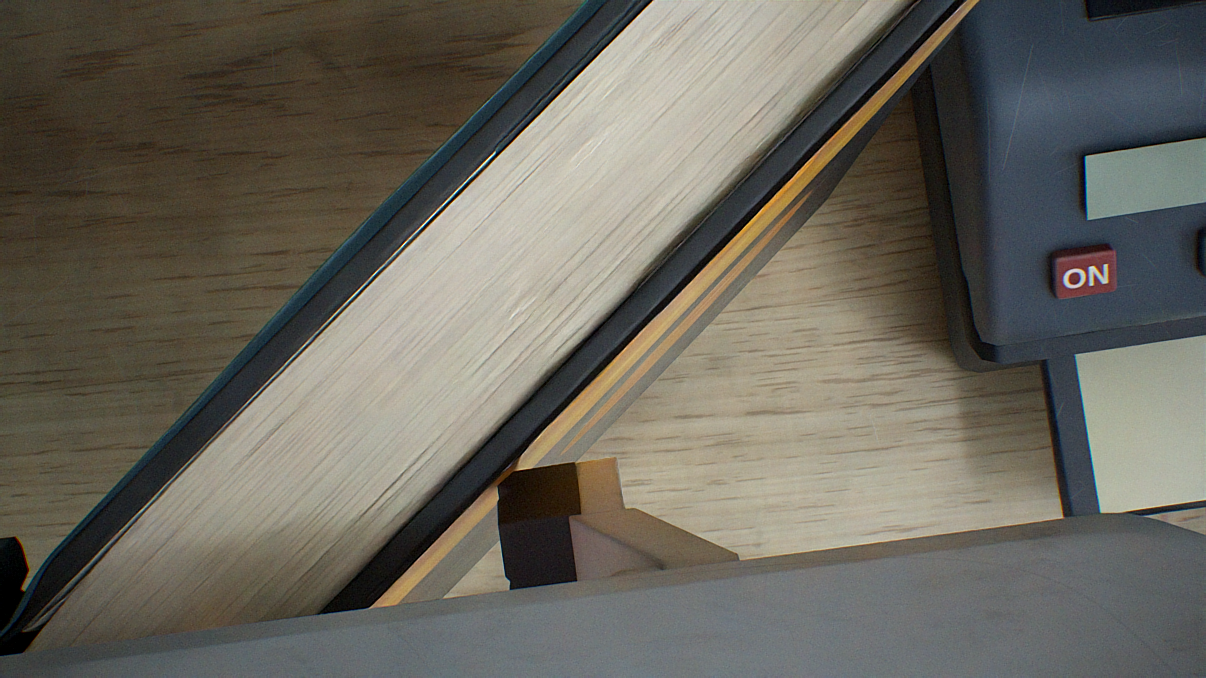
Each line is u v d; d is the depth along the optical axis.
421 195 0.220
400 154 0.585
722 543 0.574
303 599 0.218
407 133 0.585
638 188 0.224
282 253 0.585
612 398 0.315
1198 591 0.170
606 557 0.214
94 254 0.588
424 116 0.585
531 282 0.223
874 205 0.577
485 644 0.176
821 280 0.577
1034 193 0.468
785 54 0.227
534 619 0.179
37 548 0.584
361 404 0.220
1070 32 0.459
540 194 0.224
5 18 0.593
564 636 0.176
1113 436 0.519
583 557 0.219
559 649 0.174
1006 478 0.571
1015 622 0.169
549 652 0.174
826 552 0.186
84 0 0.592
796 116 0.226
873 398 0.574
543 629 0.177
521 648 0.175
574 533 0.219
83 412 0.586
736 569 0.185
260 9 0.589
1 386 0.587
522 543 0.220
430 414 0.221
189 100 0.589
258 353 0.217
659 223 0.224
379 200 0.584
